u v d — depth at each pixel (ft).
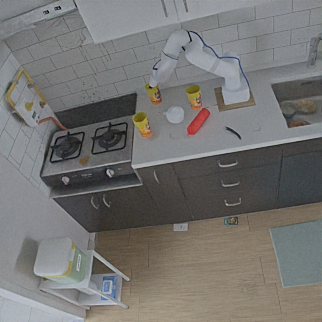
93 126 6.008
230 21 4.775
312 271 5.533
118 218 6.568
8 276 4.302
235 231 6.579
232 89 4.938
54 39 5.040
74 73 5.647
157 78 4.892
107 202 5.995
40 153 5.736
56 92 6.020
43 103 5.976
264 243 6.206
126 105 6.317
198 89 5.125
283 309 5.276
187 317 5.692
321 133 4.225
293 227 6.209
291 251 5.910
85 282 4.714
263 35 4.961
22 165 5.113
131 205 6.085
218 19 4.753
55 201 5.996
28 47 5.149
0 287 4.064
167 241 6.902
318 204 6.377
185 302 5.895
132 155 5.024
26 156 5.271
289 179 5.327
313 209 6.342
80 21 4.781
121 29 3.868
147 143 5.094
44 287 4.847
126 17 3.729
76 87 5.926
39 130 5.823
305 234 6.041
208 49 5.226
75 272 4.487
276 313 5.269
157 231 7.143
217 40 5.074
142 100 5.904
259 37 4.996
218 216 6.487
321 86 5.320
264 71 5.458
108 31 3.889
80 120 6.667
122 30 3.880
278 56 5.293
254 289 5.670
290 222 6.321
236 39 5.046
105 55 5.335
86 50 5.241
